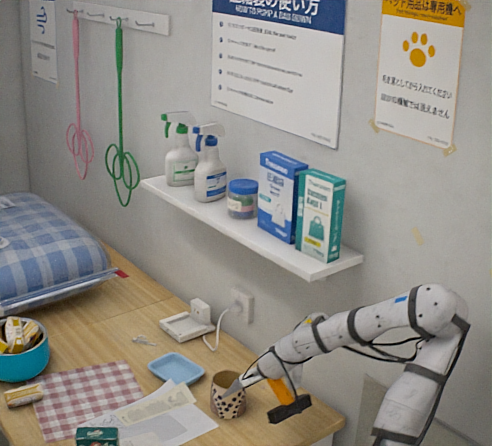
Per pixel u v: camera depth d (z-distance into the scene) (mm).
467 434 1454
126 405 1779
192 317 2168
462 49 1258
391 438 1205
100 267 2233
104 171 2597
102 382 1868
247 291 2015
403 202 1469
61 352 1993
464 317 1263
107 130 2503
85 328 2121
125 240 2581
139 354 2005
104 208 2668
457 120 1308
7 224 2255
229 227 1722
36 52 2903
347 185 1594
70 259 2158
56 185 3025
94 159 2645
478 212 1317
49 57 2798
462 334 1274
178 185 1970
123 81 2329
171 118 1901
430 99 1347
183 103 2062
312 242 1565
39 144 3092
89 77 2532
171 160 1940
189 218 2180
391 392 1249
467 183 1324
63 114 2798
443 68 1303
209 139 1829
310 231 1561
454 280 1402
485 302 1348
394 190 1483
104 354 1996
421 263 1466
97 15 2305
